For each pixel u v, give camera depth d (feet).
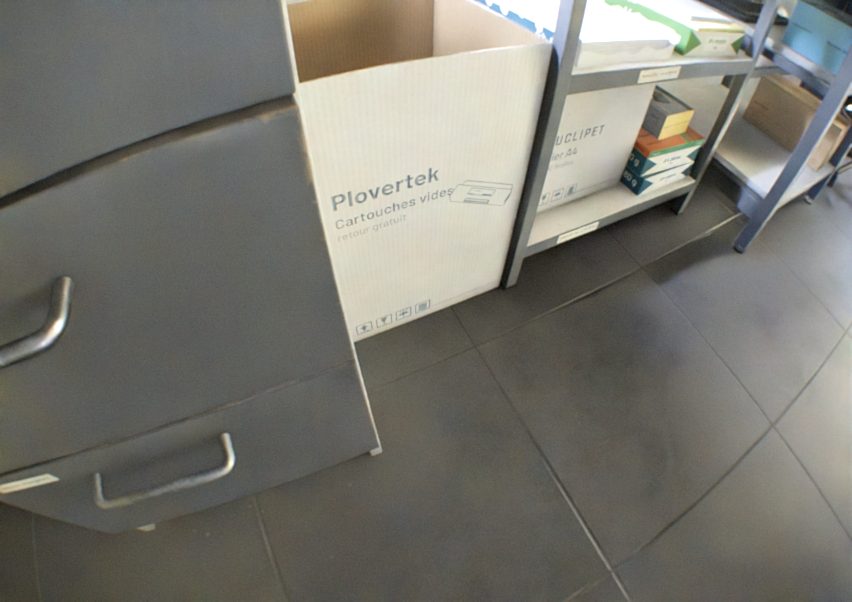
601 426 2.121
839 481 1.695
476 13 1.911
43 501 0.939
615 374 2.332
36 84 0.338
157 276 0.611
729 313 2.605
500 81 1.570
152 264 0.591
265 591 1.543
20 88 0.329
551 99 1.715
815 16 1.872
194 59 0.420
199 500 1.401
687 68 1.932
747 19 2.349
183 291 0.659
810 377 2.210
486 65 1.487
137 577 1.490
